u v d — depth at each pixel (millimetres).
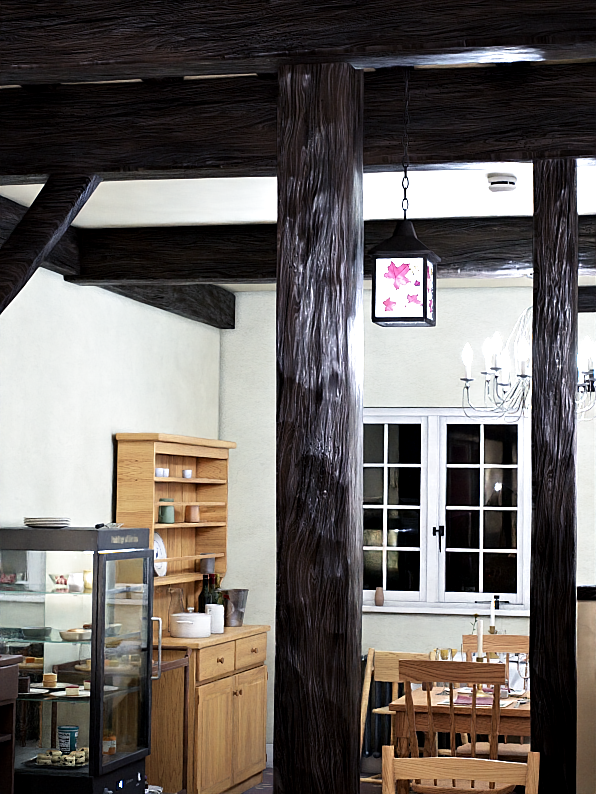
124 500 8931
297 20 4699
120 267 8261
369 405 10520
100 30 4845
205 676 8901
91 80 5026
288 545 4743
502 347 10344
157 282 8334
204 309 10179
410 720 7120
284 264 4781
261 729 9905
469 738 10134
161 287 9449
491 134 5571
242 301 10753
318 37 4681
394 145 5647
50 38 4882
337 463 4719
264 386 10687
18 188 7249
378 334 10532
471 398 10372
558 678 5468
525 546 10314
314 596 4719
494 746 7028
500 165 5677
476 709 7389
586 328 10230
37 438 8030
